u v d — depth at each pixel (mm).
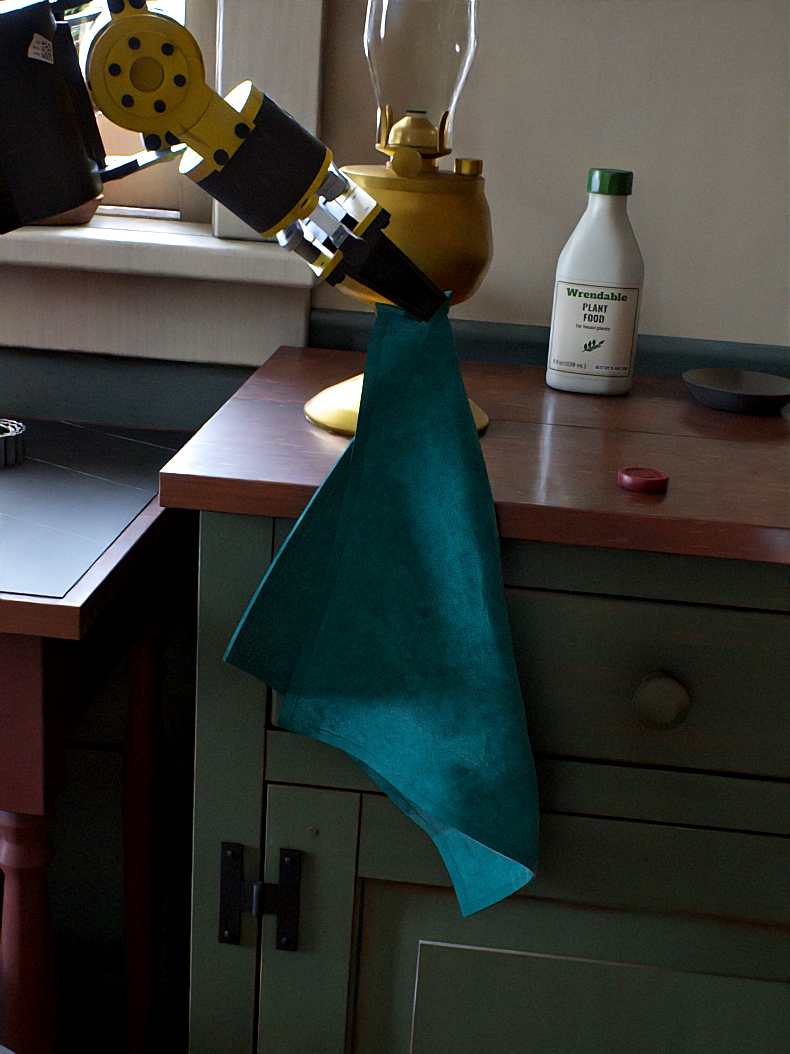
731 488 864
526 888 902
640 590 835
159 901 1303
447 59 1148
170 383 1250
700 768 866
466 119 1161
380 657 827
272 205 708
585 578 836
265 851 913
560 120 1154
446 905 920
